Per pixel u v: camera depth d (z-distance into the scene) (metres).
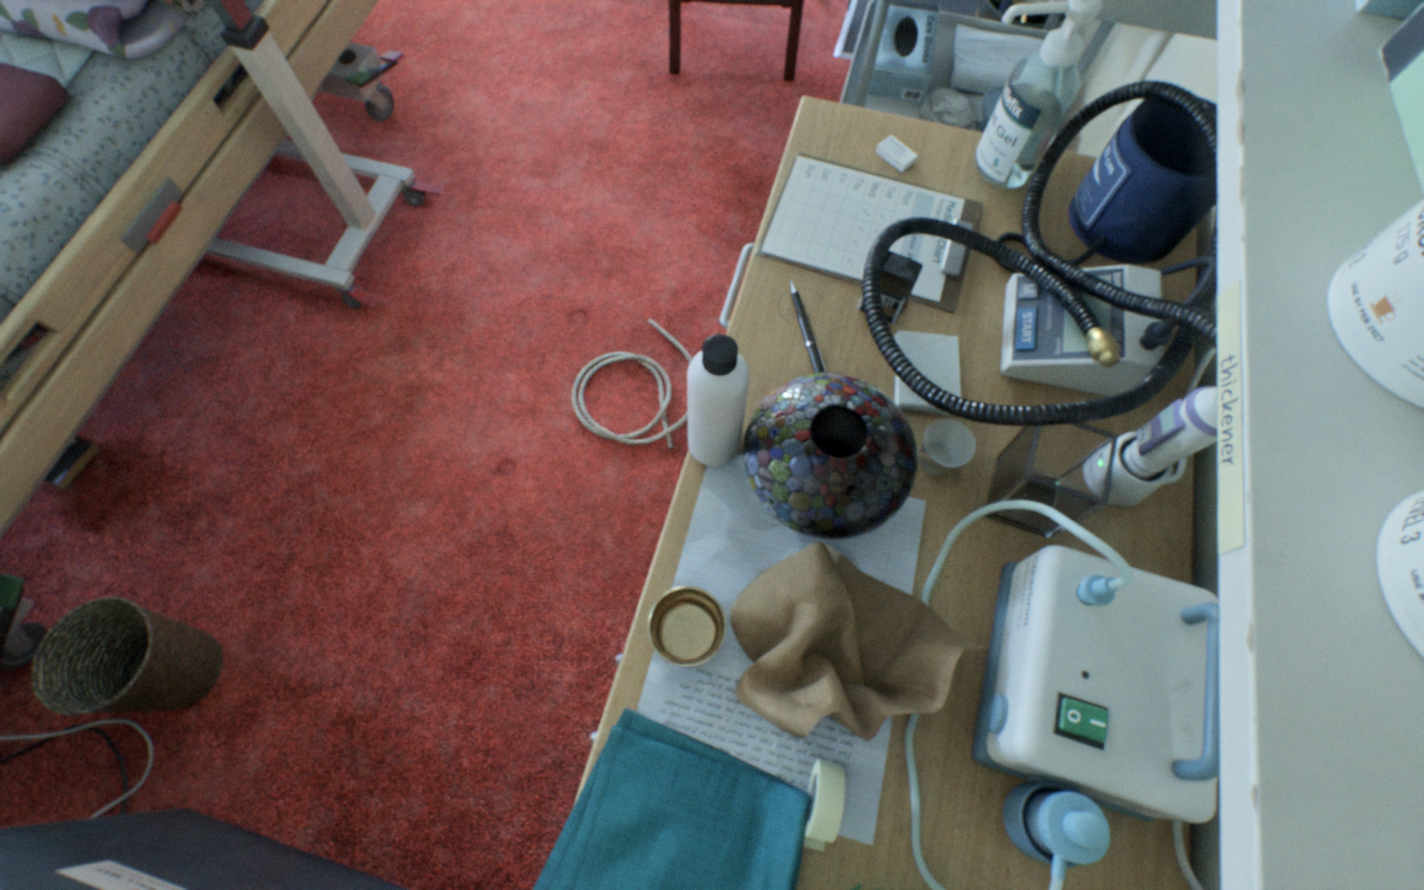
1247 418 0.289
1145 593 0.541
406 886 1.286
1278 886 0.223
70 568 1.531
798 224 0.805
